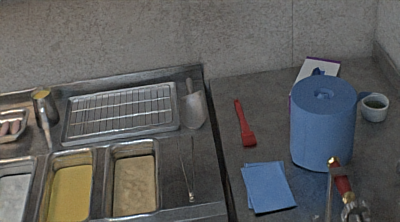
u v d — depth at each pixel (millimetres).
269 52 1889
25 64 1813
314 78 1495
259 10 1800
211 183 1469
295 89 1461
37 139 1713
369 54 1934
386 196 1353
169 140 1640
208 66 1894
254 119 1680
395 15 1684
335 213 1321
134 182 1571
